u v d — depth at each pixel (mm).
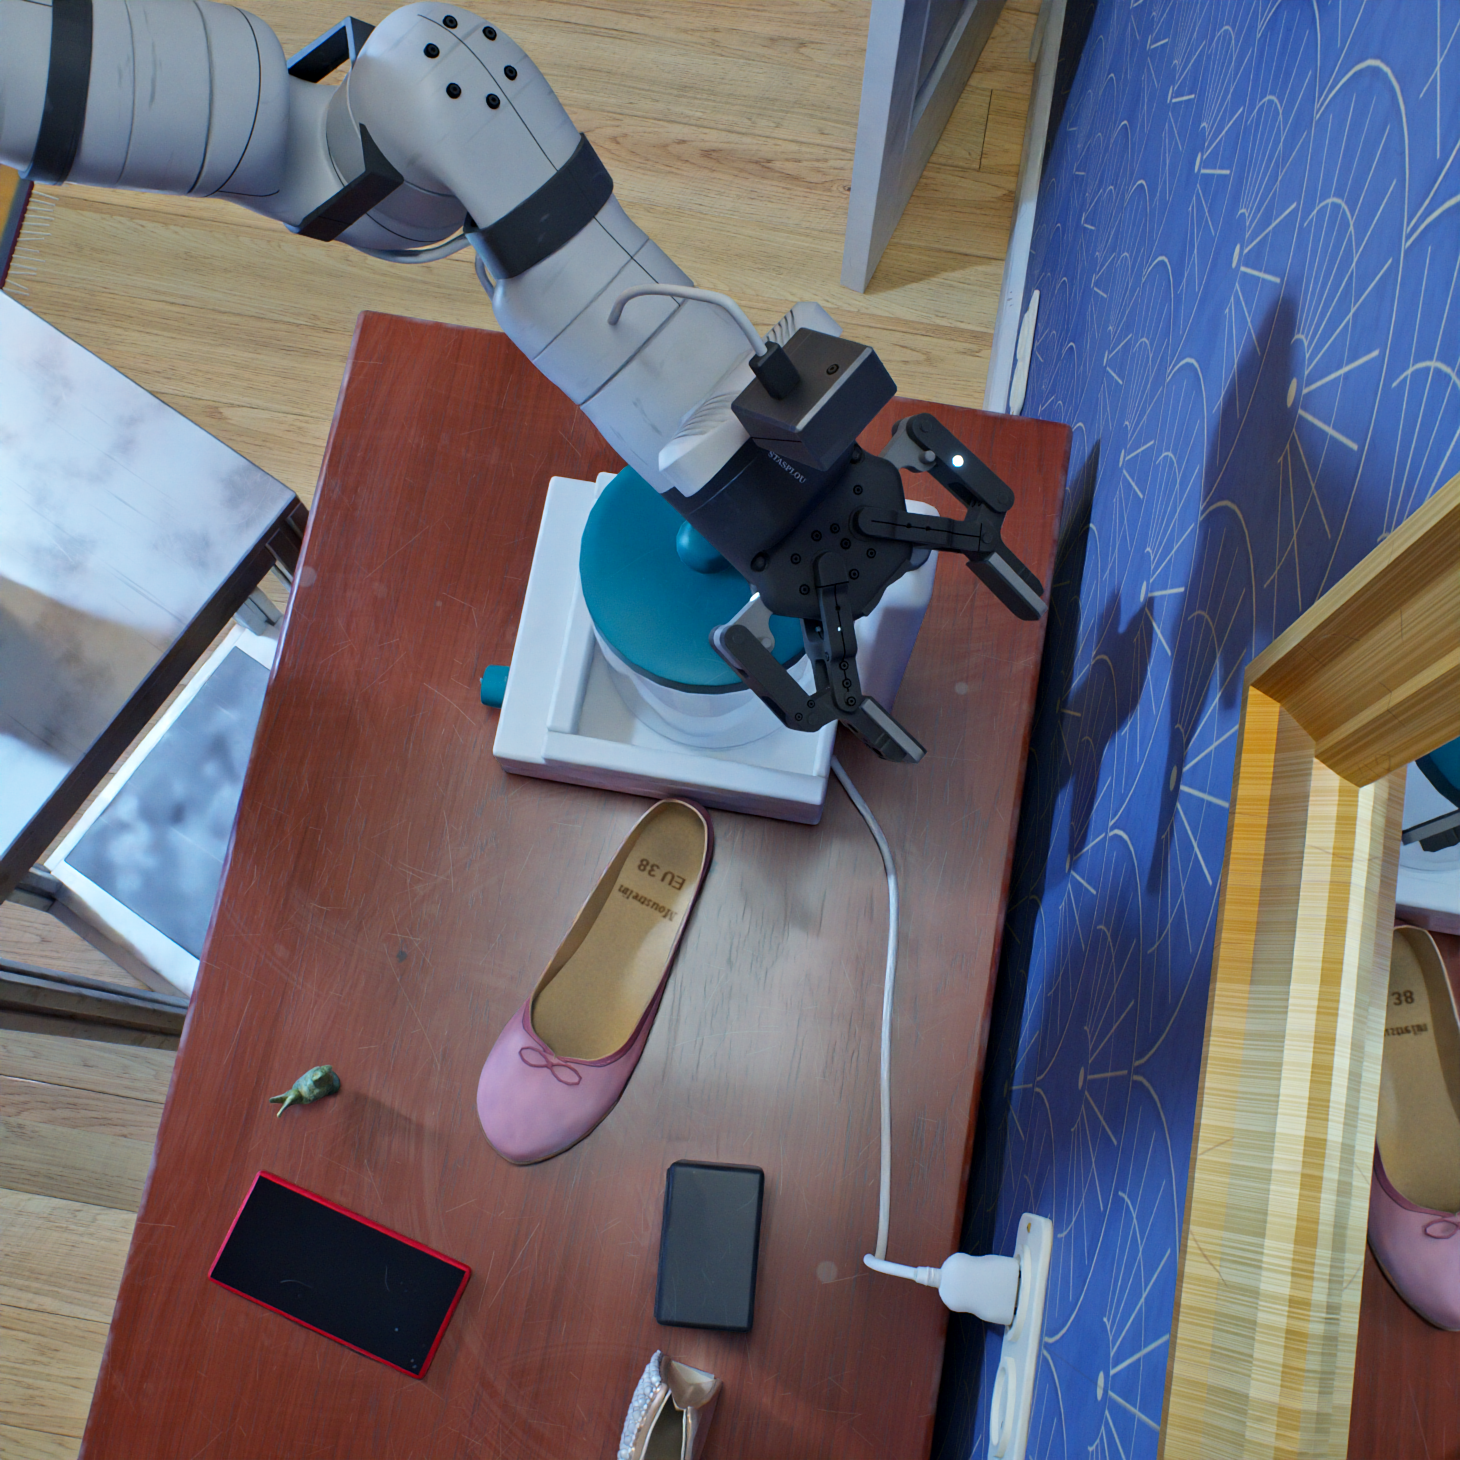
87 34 588
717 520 719
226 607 1210
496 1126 1069
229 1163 1088
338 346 2279
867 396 614
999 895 1129
